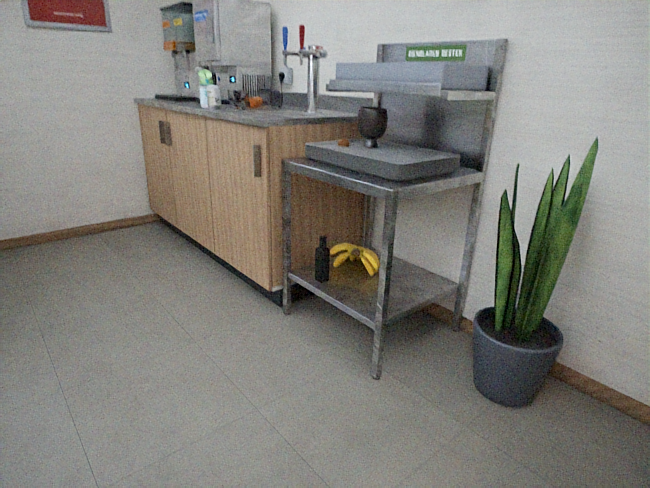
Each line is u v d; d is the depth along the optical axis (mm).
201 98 2167
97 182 2848
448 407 1472
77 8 2478
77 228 2845
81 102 2647
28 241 2677
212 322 1929
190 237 2800
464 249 1789
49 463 1201
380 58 1910
